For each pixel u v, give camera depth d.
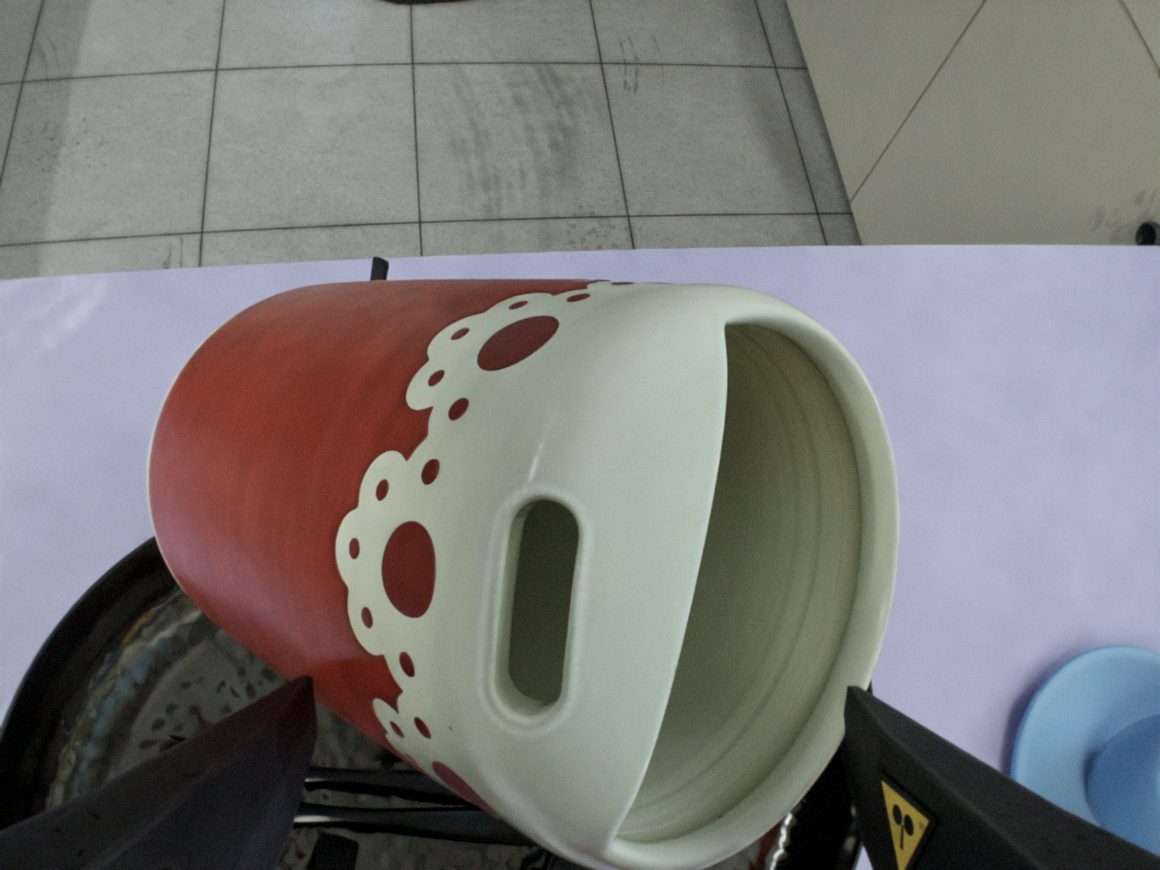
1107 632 0.444
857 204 1.355
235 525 0.125
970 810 0.084
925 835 0.092
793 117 1.575
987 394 0.489
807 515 0.136
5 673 0.360
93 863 0.070
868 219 1.324
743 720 0.130
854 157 1.351
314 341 0.130
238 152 1.378
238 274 0.450
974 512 0.459
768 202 1.489
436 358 0.104
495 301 0.111
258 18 1.492
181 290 0.442
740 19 1.657
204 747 0.095
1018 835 0.079
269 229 1.331
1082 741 0.409
